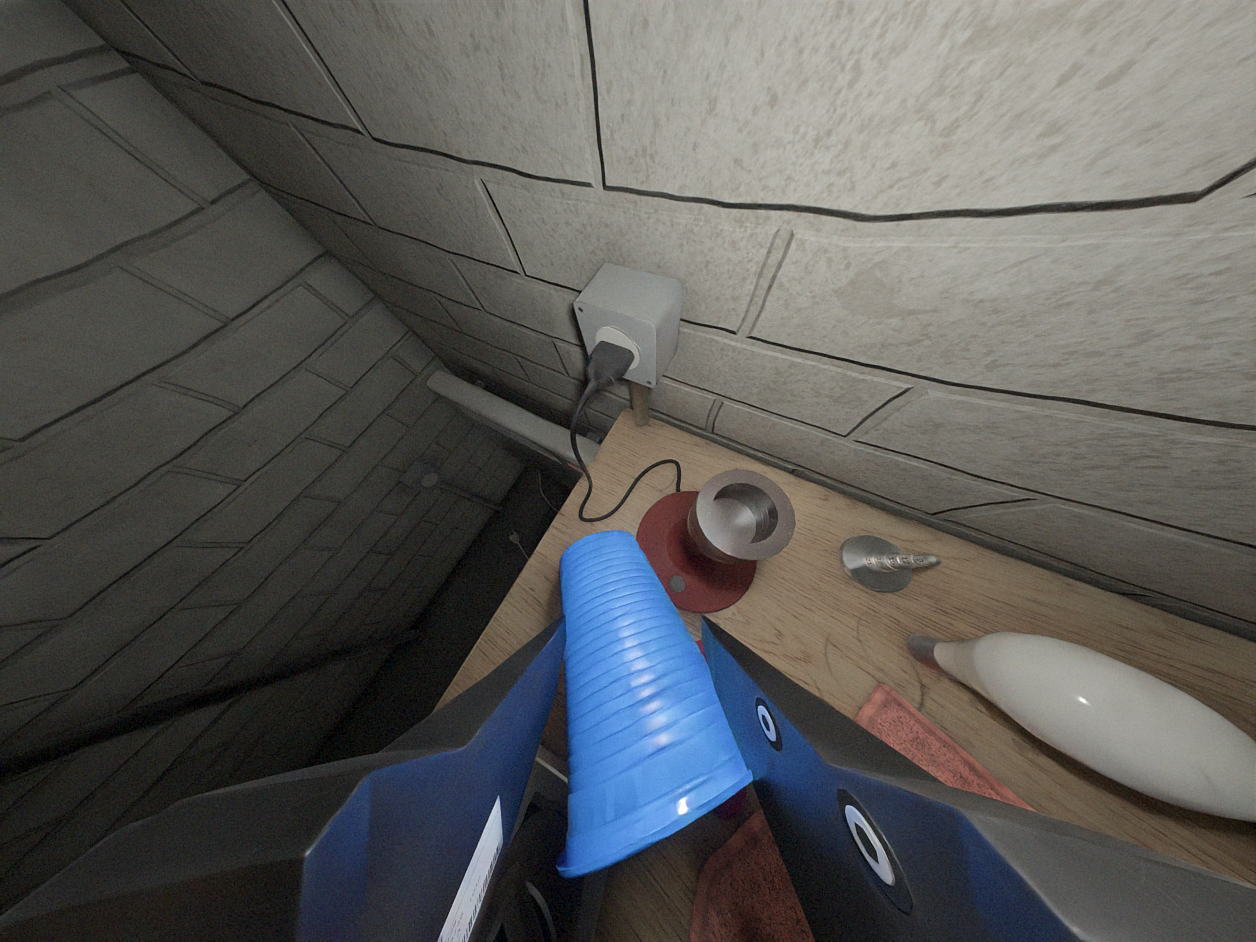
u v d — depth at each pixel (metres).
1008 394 0.169
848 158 0.125
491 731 0.063
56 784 0.559
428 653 1.009
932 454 0.223
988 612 0.262
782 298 0.177
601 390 0.403
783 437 0.288
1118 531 0.216
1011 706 0.183
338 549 0.706
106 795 0.613
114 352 0.402
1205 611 0.247
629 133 0.152
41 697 0.497
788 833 0.064
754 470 0.336
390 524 0.791
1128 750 0.159
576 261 0.233
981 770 0.230
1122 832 0.221
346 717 0.979
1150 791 0.162
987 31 0.100
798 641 0.270
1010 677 0.181
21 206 0.349
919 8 0.101
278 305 0.475
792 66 0.115
